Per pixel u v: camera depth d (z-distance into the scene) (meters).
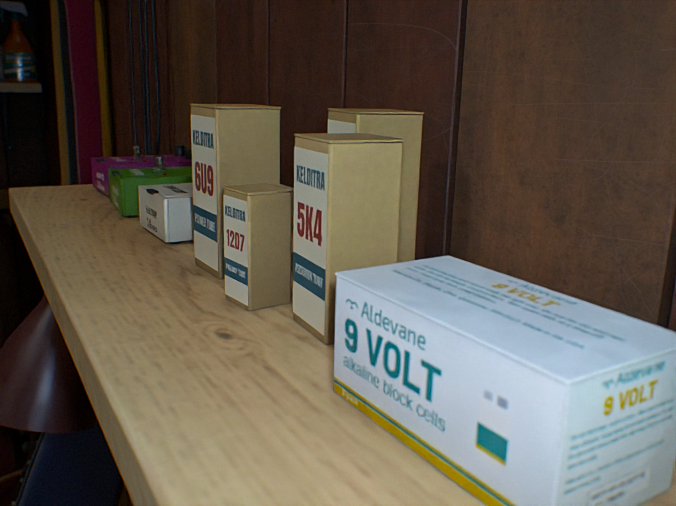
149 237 0.557
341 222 0.326
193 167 0.461
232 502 0.211
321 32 0.601
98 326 0.356
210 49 0.863
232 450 0.240
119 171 0.663
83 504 1.088
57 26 1.577
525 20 0.388
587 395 0.185
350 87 0.565
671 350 0.203
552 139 0.379
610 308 0.356
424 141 0.483
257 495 0.215
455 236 0.463
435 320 0.223
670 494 0.221
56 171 2.412
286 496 0.215
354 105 0.563
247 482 0.222
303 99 0.645
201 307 0.390
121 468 0.268
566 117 0.369
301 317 0.362
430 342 0.227
